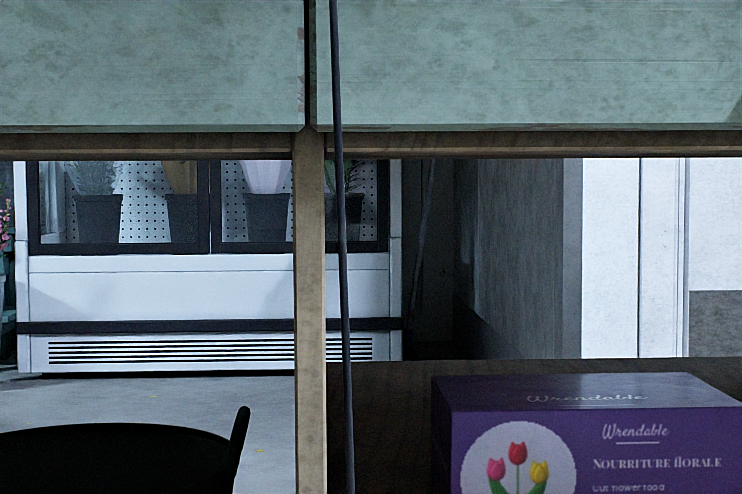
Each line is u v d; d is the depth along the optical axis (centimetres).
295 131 65.6
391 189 369.8
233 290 368.7
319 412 68.3
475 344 381.9
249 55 64.5
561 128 66.0
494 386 90.9
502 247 326.1
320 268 67.7
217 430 298.9
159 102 64.5
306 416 68.3
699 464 83.0
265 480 251.1
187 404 331.8
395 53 64.9
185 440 150.3
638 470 82.8
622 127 66.1
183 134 66.8
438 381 93.1
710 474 83.1
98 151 66.7
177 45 64.3
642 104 65.8
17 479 148.7
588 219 245.1
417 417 124.9
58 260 365.6
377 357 372.4
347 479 62.0
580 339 246.4
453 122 65.4
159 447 152.1
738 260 247.4
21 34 63.9
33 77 64.1
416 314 446.2
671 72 65.7
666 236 244.7
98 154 75.9
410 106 65.2
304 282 67.7
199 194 366.4
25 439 149.9
